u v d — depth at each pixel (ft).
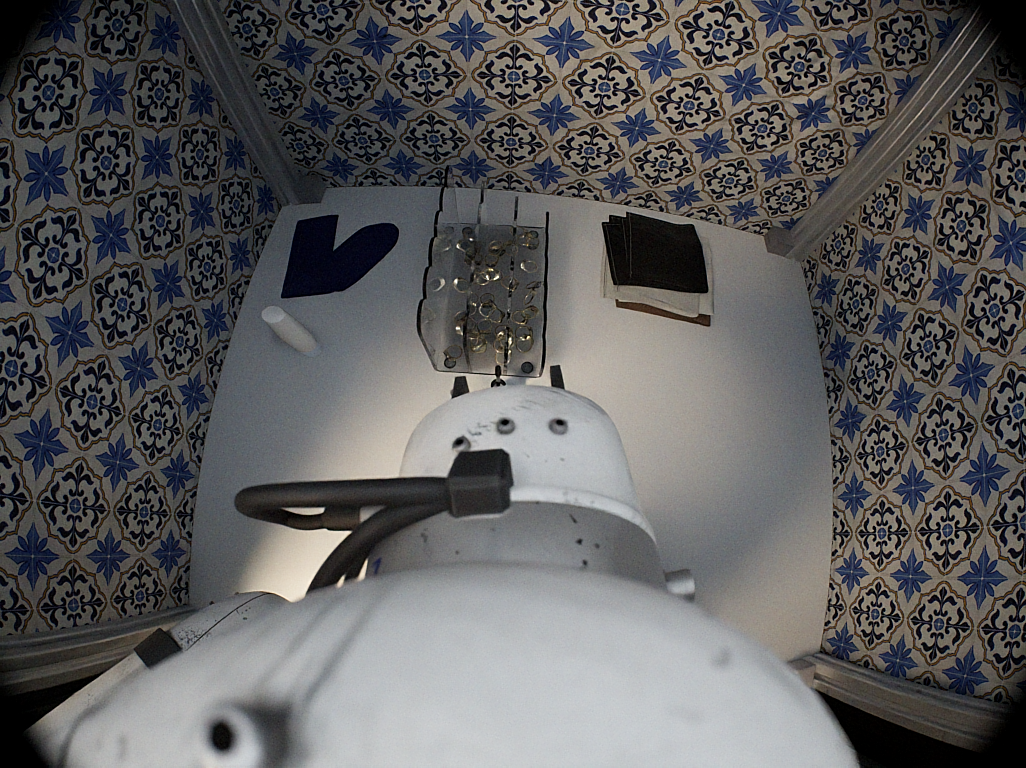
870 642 0.990
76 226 0.664
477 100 1.389
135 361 1.039
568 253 1.811
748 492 1.506
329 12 0.938
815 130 1.172
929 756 1.077
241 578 1.324
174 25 0.701
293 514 0.398
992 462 0.643
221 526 1.383
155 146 0.898
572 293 1.747
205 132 1.134
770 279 1.833
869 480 1.274
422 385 1.602
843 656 1.109
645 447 1.555
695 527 1.462
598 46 1.090
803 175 1.432
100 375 0.870
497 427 0.350
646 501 1.491
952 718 0.380
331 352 1.632
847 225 1.459
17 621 0.368
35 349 0.583
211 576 1.312
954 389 0.857
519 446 0.338
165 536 1.182
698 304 1.693
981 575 0.575
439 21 1.028
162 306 1.152
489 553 0.218
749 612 1.348
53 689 1.662
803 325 1.761
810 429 1.596
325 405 1.563
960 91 0.542
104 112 0.609
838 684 0.995
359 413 1.559
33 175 0.435
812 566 1.401
